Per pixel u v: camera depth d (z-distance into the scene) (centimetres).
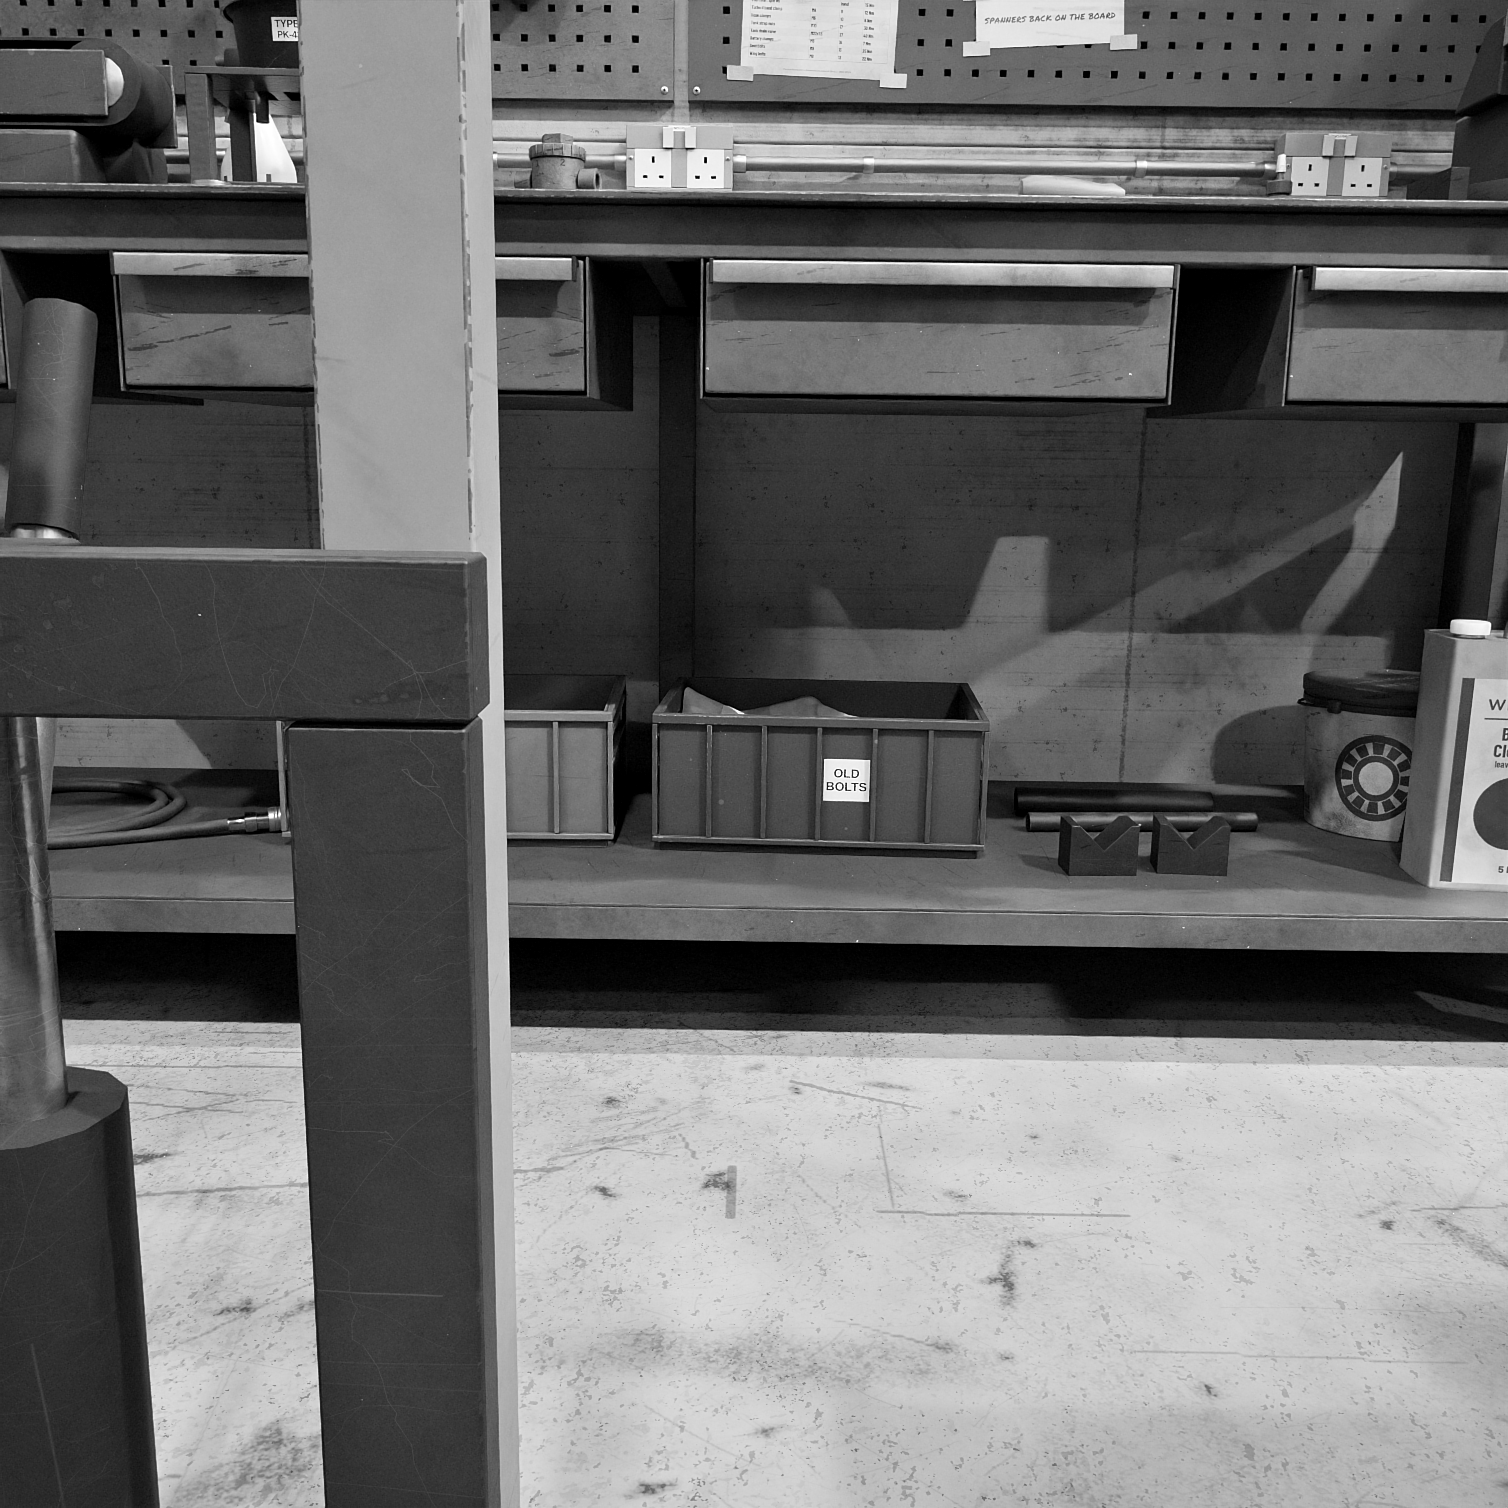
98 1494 53.8
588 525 215.5
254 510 215.5
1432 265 142.8
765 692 201.6
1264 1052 165.0
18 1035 51.2
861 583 216.8
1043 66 199.8
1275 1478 96.1
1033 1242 124.5
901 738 173.4
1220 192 205.3
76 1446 53.0
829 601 217.4
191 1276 117.7
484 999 47.6
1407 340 144.2
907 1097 152.2
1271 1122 147.6
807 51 199.6
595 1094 151.9
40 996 51.6
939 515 214.7
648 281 202.1
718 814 176.6
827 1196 131.7
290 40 164.4
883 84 200.3
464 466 46.0
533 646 219.2
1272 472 213.0
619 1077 156.1
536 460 213.6
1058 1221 128.0
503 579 217.2
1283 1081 157.4
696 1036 167.4
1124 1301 116.0
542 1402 102.7
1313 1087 156.0
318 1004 46.0
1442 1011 178.1
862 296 143.8
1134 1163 138.7
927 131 203.9
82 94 176.5
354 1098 46.6
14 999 50.9
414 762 44.4
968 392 145.6
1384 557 215.4
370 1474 49.4
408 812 44.7
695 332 202.0
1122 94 200.4
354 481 46.1
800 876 167.7
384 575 43.1
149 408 212.6
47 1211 50.9
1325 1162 139.4
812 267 140.8
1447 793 164.2
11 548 44.4
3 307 144.8
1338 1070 160.4
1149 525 214.7
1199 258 142.8
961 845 174.8
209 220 142.9
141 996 177.2
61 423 71.0
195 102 163.5
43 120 186.3
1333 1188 134.4
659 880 165.4
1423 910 158.2
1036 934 156.9
